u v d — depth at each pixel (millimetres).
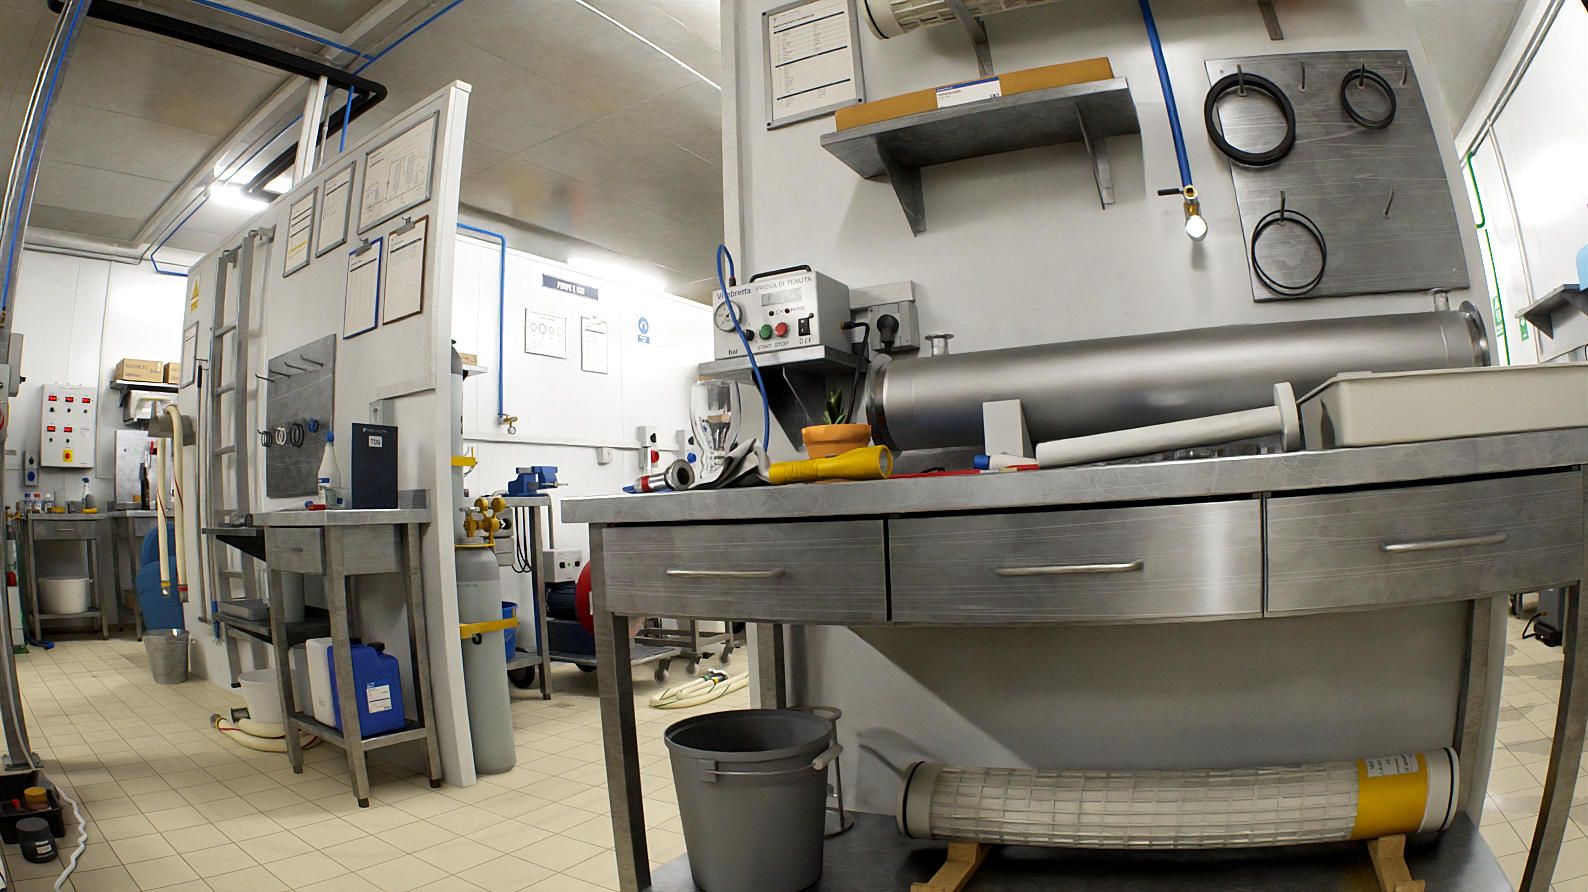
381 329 2474
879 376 1382
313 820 1819
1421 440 686
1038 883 1152
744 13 1814
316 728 2097
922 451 1582
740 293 1582
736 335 1583
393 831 1832
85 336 4406
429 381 2289
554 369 4486
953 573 965
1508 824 1097
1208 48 1296
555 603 3856
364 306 2522
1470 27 2534
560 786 2316
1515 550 623
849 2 1662
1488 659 1013
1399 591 702
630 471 5016
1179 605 833
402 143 2479
